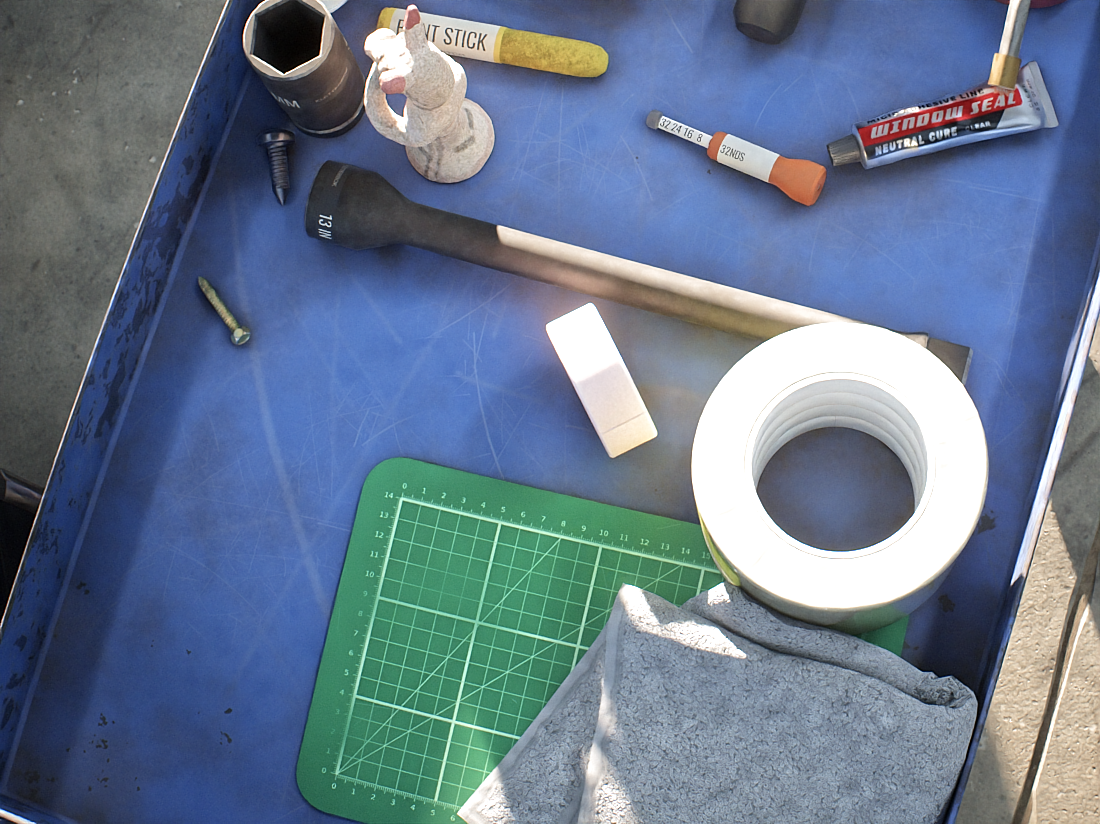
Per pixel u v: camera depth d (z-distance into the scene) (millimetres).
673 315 959
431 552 938
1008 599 911
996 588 933
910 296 979
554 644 923
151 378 968
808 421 936
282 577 936
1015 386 964
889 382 866
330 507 947
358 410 963
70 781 902
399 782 902
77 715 913
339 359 971
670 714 881
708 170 1000
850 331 874
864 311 977
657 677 883
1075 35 1021
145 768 905
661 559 936
